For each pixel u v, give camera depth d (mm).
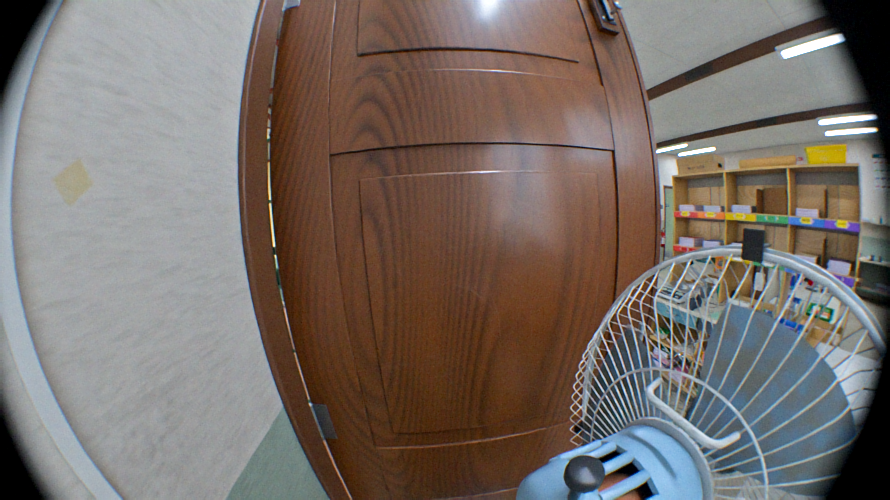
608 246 373
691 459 87
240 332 243
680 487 74
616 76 326
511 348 383
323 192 335
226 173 231
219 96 197
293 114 316
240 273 258
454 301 367
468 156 344
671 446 103
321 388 377
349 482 416
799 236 564
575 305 379
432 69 323
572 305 379
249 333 260
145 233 123
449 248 357
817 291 619
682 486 74
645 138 344
